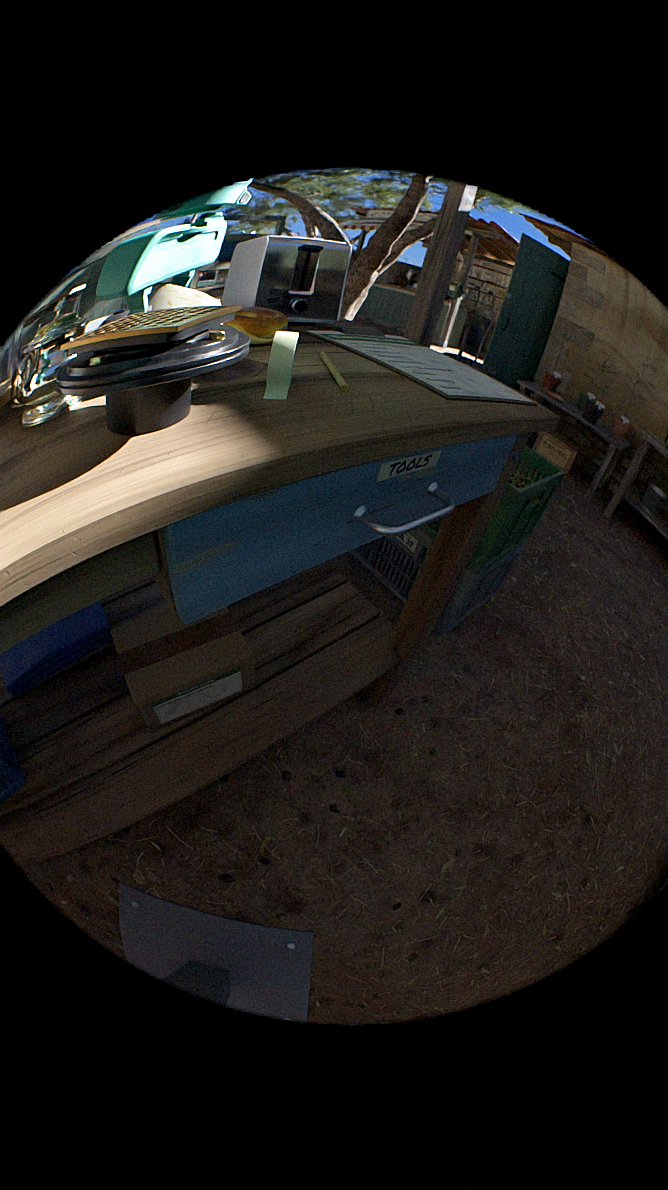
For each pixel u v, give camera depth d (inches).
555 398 90.05
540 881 30.02
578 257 61.13
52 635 26.42
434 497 17.65
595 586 67.56
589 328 82.03
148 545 9.88
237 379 12.48
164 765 25.04
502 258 194.01
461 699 45.47
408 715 42.88
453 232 34.41
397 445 11.86
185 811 30.74
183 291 10.35
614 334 75.62
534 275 81.41
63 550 6.39
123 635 25.87
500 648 51.96
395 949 24.10
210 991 10.51
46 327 6.26
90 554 7.02
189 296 10.44
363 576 55.88
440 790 37.28
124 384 6.35
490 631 53.69
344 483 12.72
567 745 43.11
